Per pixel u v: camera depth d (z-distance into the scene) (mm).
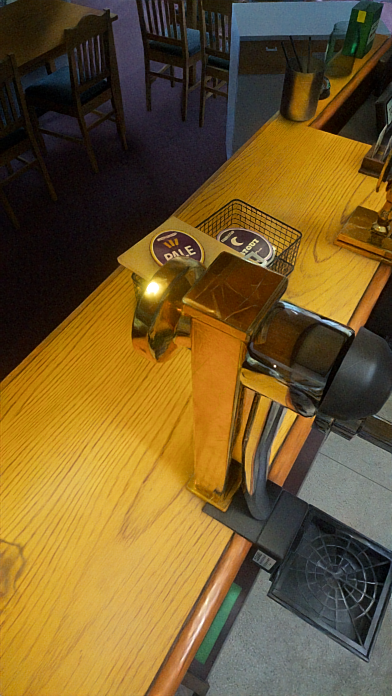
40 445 676
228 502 604
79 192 2860
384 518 1677
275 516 608
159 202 2798
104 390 732
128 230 2642
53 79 2781
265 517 600
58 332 803
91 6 4778
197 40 3137
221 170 1095
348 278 878
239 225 930
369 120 1324
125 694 501
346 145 1157
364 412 278
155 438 682
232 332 284
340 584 676
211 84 3718
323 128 1288
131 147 3164
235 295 291
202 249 760
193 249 760
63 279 2410
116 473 650
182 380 742
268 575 1566
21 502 626
